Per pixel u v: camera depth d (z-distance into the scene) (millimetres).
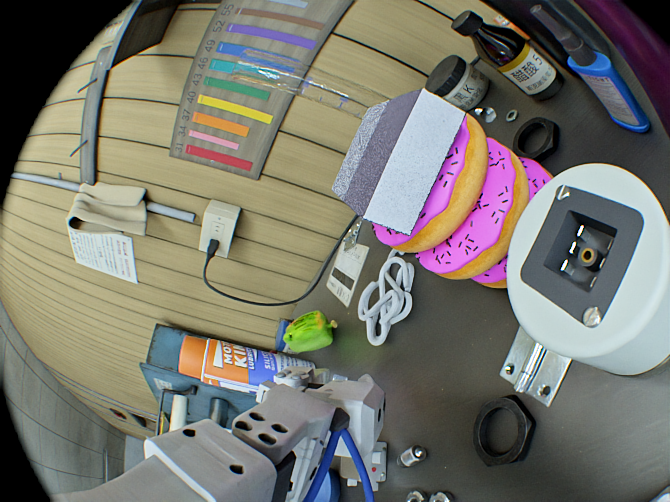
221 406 951
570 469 135
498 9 140
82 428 2765
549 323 77
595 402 138
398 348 342
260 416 111
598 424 131
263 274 770
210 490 58
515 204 161
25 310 812
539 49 222
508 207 159
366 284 465
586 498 115
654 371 81
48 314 863
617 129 146
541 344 79
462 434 224
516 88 256
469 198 155
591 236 80
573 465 134
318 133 476
